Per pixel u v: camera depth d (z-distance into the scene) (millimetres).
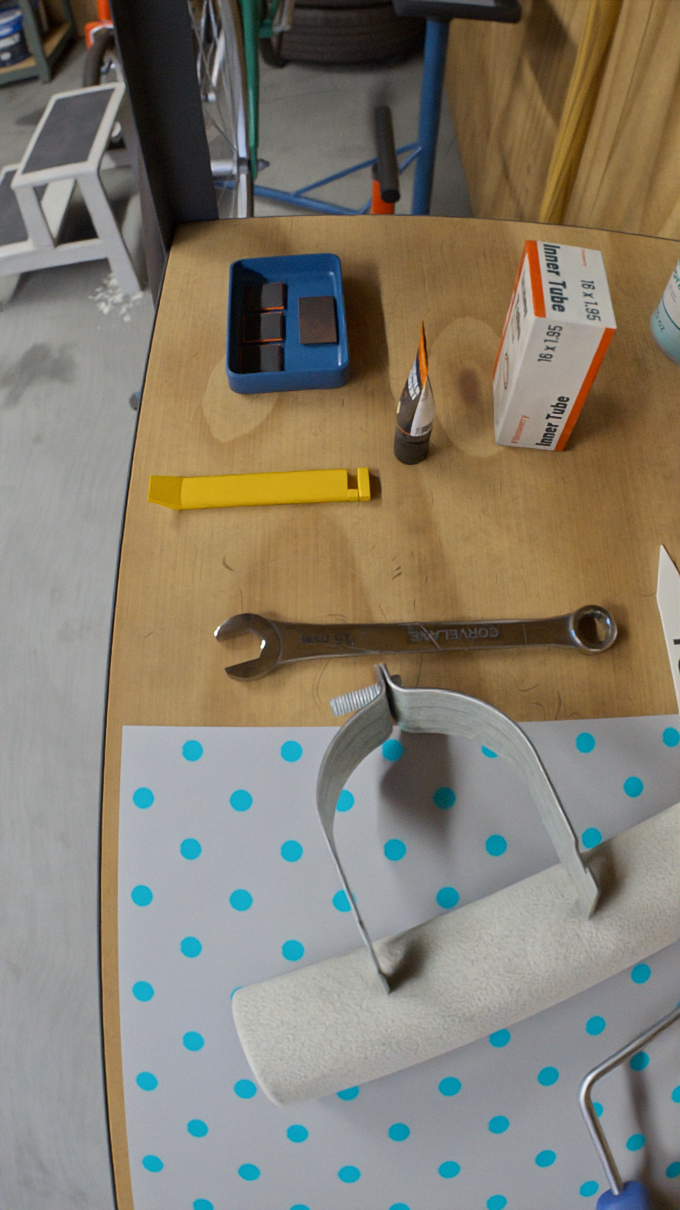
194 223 483
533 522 401
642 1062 301
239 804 348
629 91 680
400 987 268
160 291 460
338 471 404
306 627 372
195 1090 298
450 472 411
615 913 276
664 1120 289
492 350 442
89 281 1656
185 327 447
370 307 453
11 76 1996
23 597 1368
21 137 1929
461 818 346
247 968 320
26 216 1351
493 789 351
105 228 1428
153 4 310
